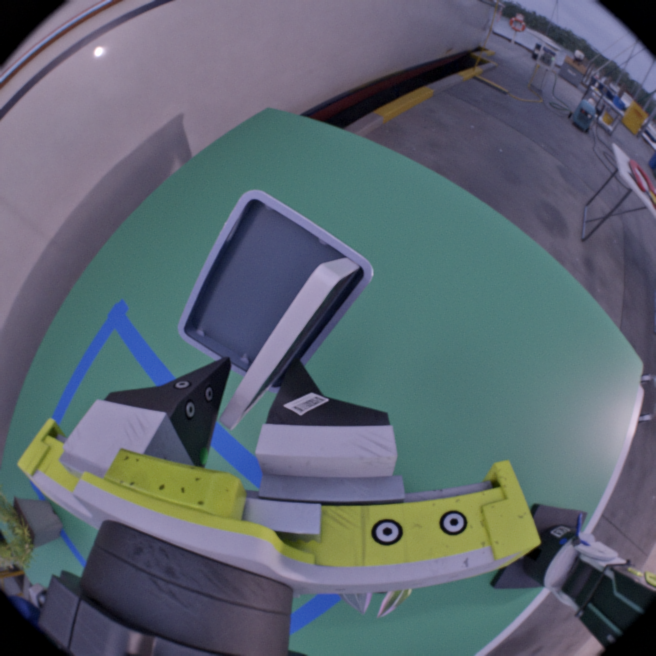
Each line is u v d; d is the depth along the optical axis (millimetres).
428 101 1959
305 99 1098
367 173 432
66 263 635
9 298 434
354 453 69
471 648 179
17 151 225
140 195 779
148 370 340
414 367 335
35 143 266
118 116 452
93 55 219
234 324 169
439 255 380
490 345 339
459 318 352
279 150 459
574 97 2802
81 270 732
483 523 55
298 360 136
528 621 673
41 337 671
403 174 431
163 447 75
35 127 232
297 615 232
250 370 110
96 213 639
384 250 384
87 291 386
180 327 157
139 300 374
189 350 348
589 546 148
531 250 384
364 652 200
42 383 333
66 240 579
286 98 983
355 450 70
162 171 787
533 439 297
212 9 344
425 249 383
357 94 1492
